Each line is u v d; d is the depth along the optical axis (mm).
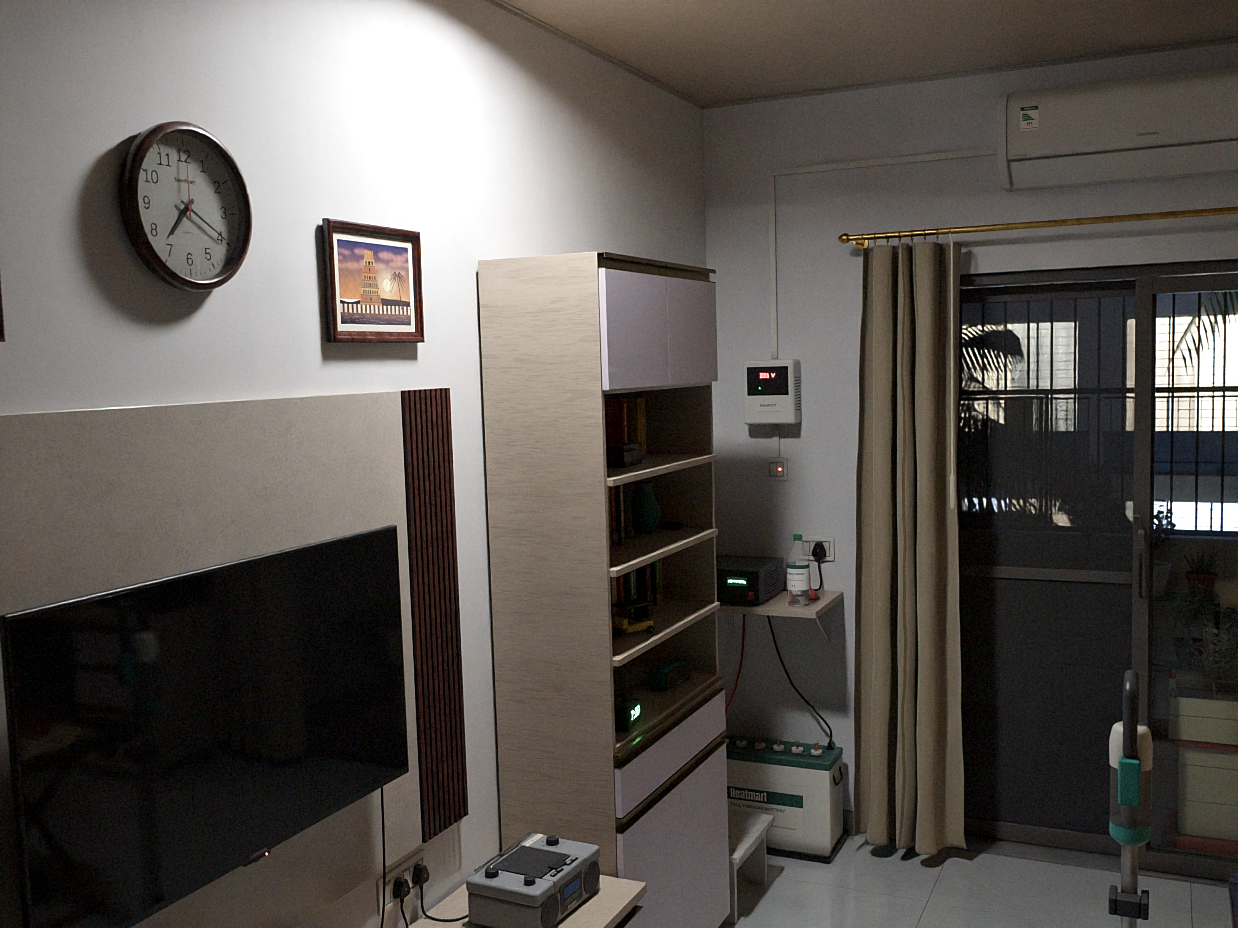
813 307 4395
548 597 3044
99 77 1978
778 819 4384
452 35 2940
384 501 2670
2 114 1815
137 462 2031
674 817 3338
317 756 2360
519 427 3031
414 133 2798
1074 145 3766
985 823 4442
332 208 2529
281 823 2267
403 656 2744
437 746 2865
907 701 4192
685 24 3404
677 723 3365
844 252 4326
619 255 2961
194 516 2151
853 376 4357
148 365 2080
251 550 2286
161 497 2080
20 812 1752
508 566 3085
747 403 4436
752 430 4542
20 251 1846
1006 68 4030
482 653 3103
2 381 1820
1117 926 3752
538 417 3005
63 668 1815
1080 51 3854
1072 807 4733
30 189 1861
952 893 4015
